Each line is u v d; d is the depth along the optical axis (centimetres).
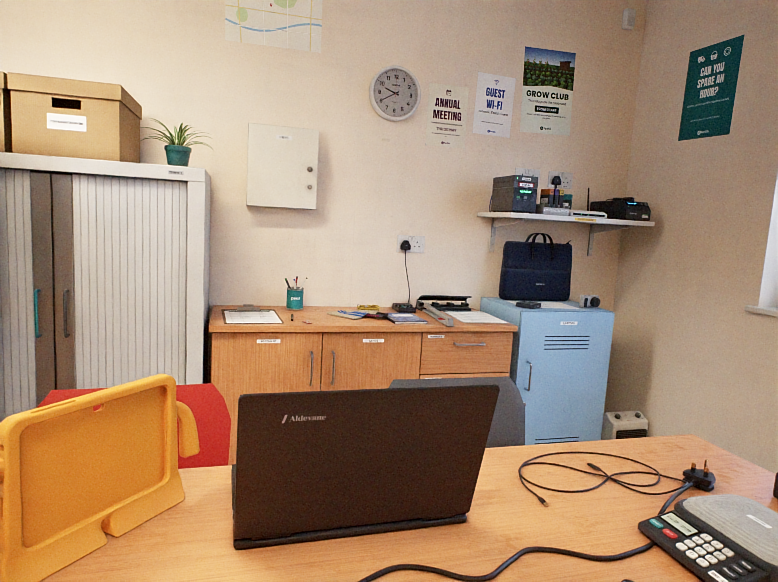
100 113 189.1
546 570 70.9
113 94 188.8
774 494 94.7
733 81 240.9
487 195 282.8
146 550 70.2
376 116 261.2
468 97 272.5
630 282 301.0
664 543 75.9
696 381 257.1
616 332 311.1
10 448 59.8
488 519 82.4
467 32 267.7
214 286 251.6
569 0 280.2
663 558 75.0
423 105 266.8
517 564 71.8
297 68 248.2
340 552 72.2
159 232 198.7
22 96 182.5
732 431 238.2
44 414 62.8
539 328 250.1
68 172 186.8
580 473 100.0
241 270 253.9
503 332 241.9
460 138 274.3
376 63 257.7
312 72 250.3
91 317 196.4
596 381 263.1
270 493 69.0
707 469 96.1
